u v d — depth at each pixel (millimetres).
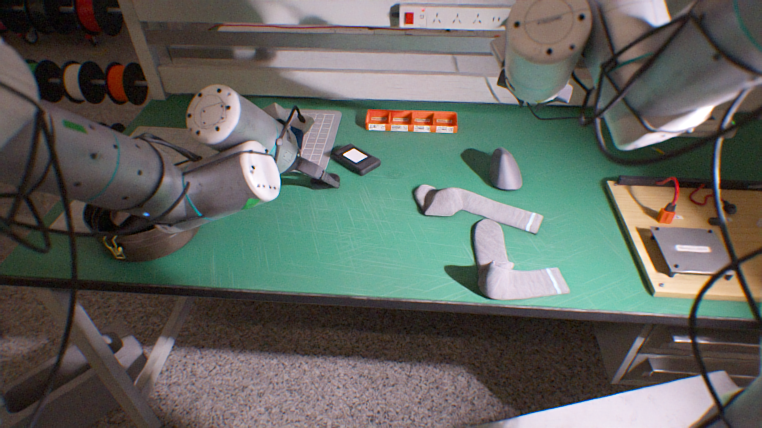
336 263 941
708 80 463
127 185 637
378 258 951
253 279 912
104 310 1833
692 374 1002
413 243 982
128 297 1880
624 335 1048
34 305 1854
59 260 953
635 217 1014
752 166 1173
